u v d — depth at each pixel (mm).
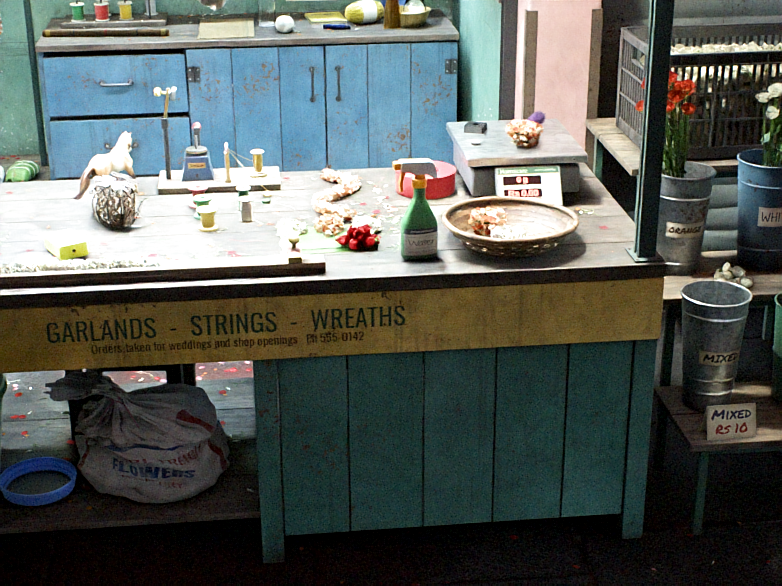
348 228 3169
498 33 4372
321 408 3034
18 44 5160
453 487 3152
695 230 3430
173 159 4909
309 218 3250
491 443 3118
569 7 3921
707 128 3593
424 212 2956
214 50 4775
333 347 2954
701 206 3408
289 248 2942
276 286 2884
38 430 3511
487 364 3039
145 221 3237
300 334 2934
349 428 3062
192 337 2908
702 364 3244
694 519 3254
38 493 3206
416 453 3106
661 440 3521
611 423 3133
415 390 3043
